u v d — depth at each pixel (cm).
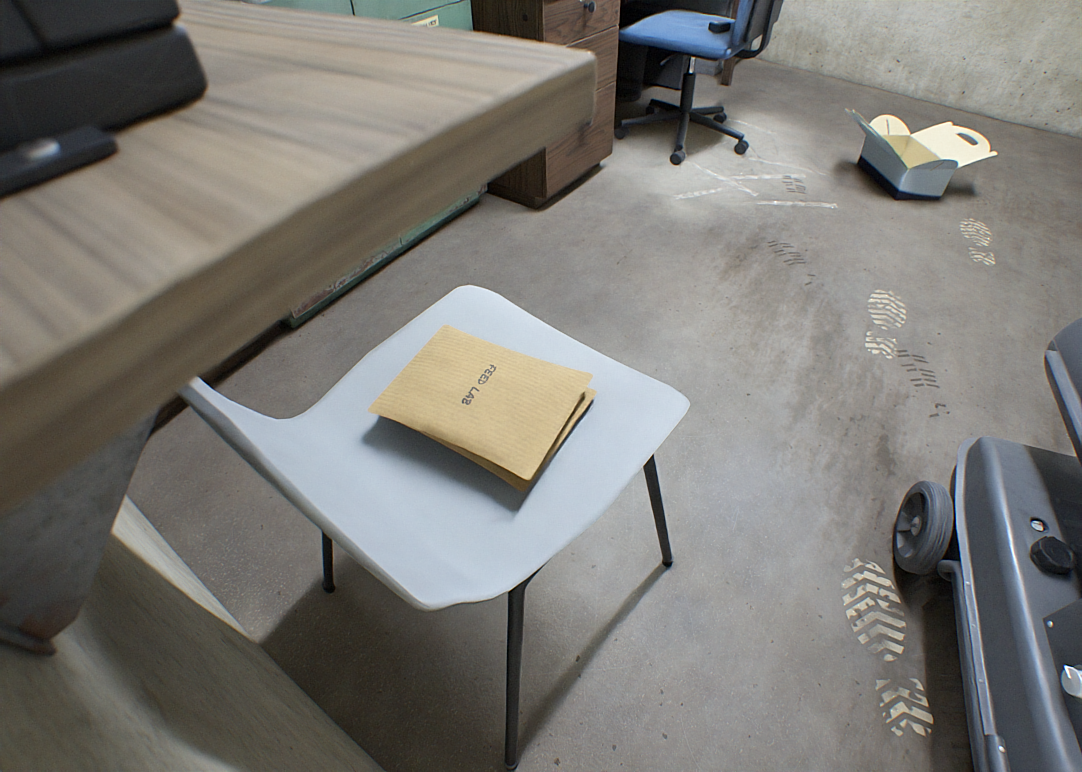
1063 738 58.3
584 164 191.7
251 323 10.7
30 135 11.8
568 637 93.7
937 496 91.4
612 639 93.3
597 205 190.0
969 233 182.1
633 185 199.9
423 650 92.0
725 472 116.5
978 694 69.3
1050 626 65.7
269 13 22.4
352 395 72.5
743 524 108.1
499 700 86.5
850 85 285.7
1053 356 85.3
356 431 68.8
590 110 17.7
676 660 90.6
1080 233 183.7
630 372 75.9
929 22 251.7
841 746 80.0
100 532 21.1
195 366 10.0
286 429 64.9
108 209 10.5
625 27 192.8
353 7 116.9
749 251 171.5
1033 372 135.4
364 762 69.1
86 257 9.3
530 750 81.2
